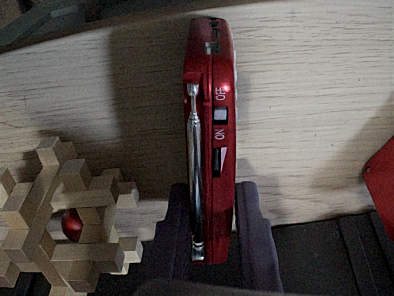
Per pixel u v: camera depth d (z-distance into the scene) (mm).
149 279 130
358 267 219
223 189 158
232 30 185
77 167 184
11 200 170
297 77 200
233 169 152
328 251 242
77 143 233
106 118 221
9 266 184
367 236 243
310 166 239
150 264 137
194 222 166
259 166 240
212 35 155
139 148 234
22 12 878
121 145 233
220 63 129
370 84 200
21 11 874
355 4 172
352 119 216
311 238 255
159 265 136
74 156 233
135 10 324
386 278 211
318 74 199
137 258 222
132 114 219
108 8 357
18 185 201
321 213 266
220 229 173
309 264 237
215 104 132
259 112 215
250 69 199
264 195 256
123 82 206
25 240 165
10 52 195
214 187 156
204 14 181
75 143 233
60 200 193
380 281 211
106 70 201
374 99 206
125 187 230
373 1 170
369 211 265
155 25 185
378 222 244
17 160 244
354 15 176
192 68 129
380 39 183
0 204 198
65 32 198
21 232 169
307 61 194
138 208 268
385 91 202
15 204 167
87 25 200
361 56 190
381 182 214
